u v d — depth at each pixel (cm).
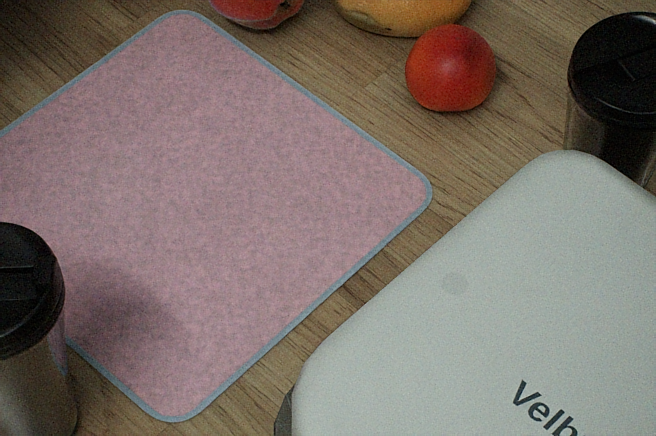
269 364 79.3
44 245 64.7
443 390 60.1
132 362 79.0
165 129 88.1
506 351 61.2
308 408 59.9
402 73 91.4
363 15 90.8
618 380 60.6
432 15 90.4
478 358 61.0
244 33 92.9
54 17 93.2
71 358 79.2
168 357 79.2
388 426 59.1
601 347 61.5
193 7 94.0
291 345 80.0
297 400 60.8
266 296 81.6
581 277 63.4
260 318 80.8
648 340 61.7
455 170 87.1
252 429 77.0
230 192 85.6
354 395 59.8
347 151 87.6
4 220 84.0
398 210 85.2
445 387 60.2
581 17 94.4
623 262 63.9
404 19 90.4
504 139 88.6
